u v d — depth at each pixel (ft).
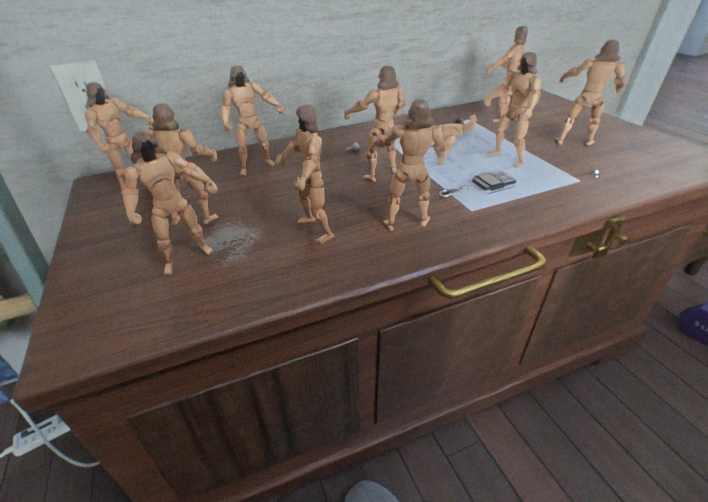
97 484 2.612
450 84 3.227
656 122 6.668
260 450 2.035
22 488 2.621
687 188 2.050
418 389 2.273
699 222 2.392
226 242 1.857
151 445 1.698
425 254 1.729
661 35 3.656
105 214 2.092
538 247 1.842
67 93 2.326
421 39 2.927
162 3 2.262
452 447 2.694
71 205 2.179
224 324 1.469
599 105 2.350
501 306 2.089
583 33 3.414
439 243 1.784
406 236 1.834
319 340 1.731
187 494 2.020
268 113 2.832
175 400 1.601
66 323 1.505
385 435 2.457
